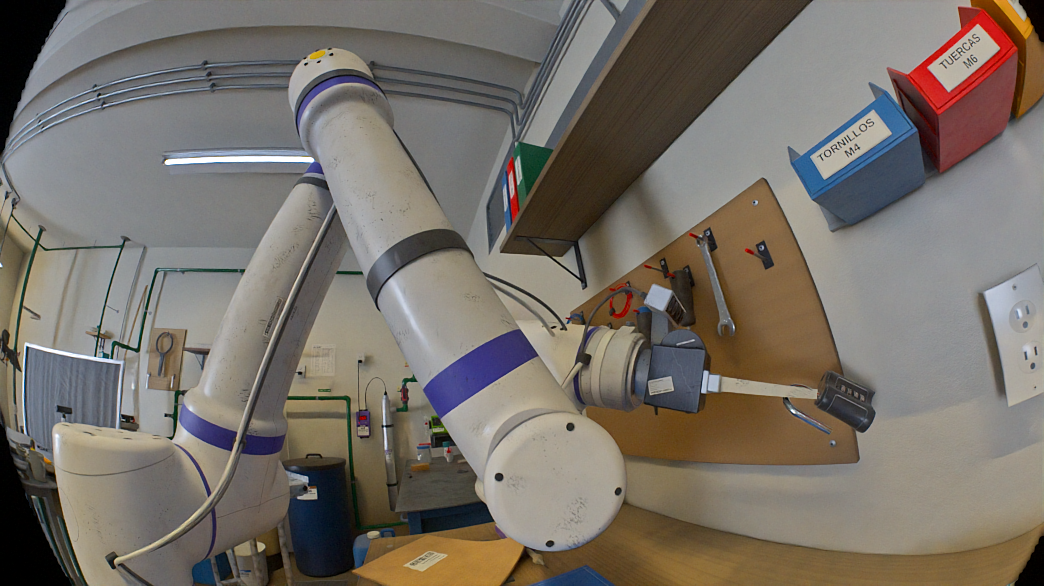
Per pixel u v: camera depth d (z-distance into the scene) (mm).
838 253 297
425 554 461
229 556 926
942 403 166
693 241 512
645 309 577
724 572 293
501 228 1722
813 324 316
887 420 223
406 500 780
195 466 200
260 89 1036
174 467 168
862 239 267
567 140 540
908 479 181
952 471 134
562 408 208
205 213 1645
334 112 276
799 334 334
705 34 340
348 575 1350
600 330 357
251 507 250
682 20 321
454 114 1535
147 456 132
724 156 458
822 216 315
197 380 1647
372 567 393
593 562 409
